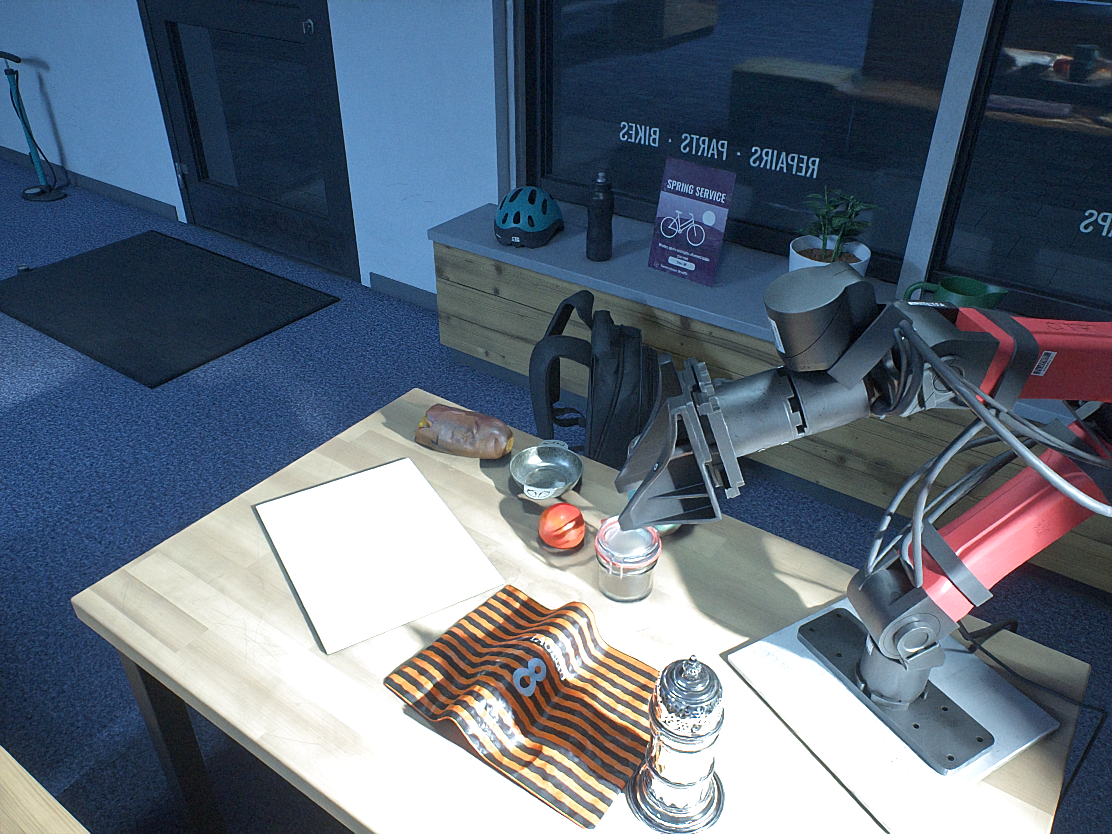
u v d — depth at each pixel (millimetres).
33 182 4469
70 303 3287
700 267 2332
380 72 2910
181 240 3828
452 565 1033
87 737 1701
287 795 1601
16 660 1860
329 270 3557
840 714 855
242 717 858
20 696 1782
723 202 2244
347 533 1080
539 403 2072
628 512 682
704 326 2260
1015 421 664
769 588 1013
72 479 2390
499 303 2654
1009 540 760
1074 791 1618
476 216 2776
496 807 780
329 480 1179
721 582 1021
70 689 1798
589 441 2103
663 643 942
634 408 2047
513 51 2639
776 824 768
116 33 3672
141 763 1654
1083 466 736
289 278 3501
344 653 927
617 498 1150
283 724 852
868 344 611
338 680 897
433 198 3024
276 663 915
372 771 809
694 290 2325
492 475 1191
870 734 836
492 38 2594
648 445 722
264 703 873
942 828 766
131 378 2835
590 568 1039
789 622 969
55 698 1778
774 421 648
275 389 2790
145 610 977
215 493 2343
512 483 1176
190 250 3717
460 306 2760
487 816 773
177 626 957
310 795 813
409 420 1303
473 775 807
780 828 765
